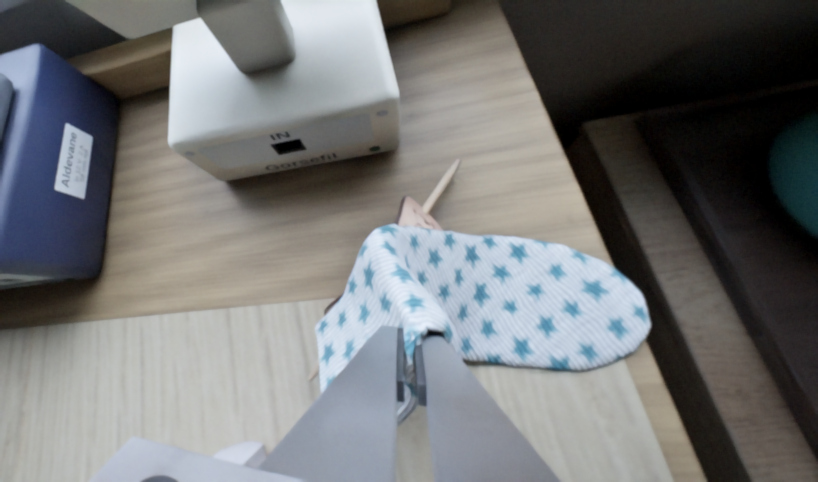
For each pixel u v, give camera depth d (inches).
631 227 17.06
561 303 6.94
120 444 8.46
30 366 9.87
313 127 7.43
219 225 9.81
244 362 8.32
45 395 9.44
